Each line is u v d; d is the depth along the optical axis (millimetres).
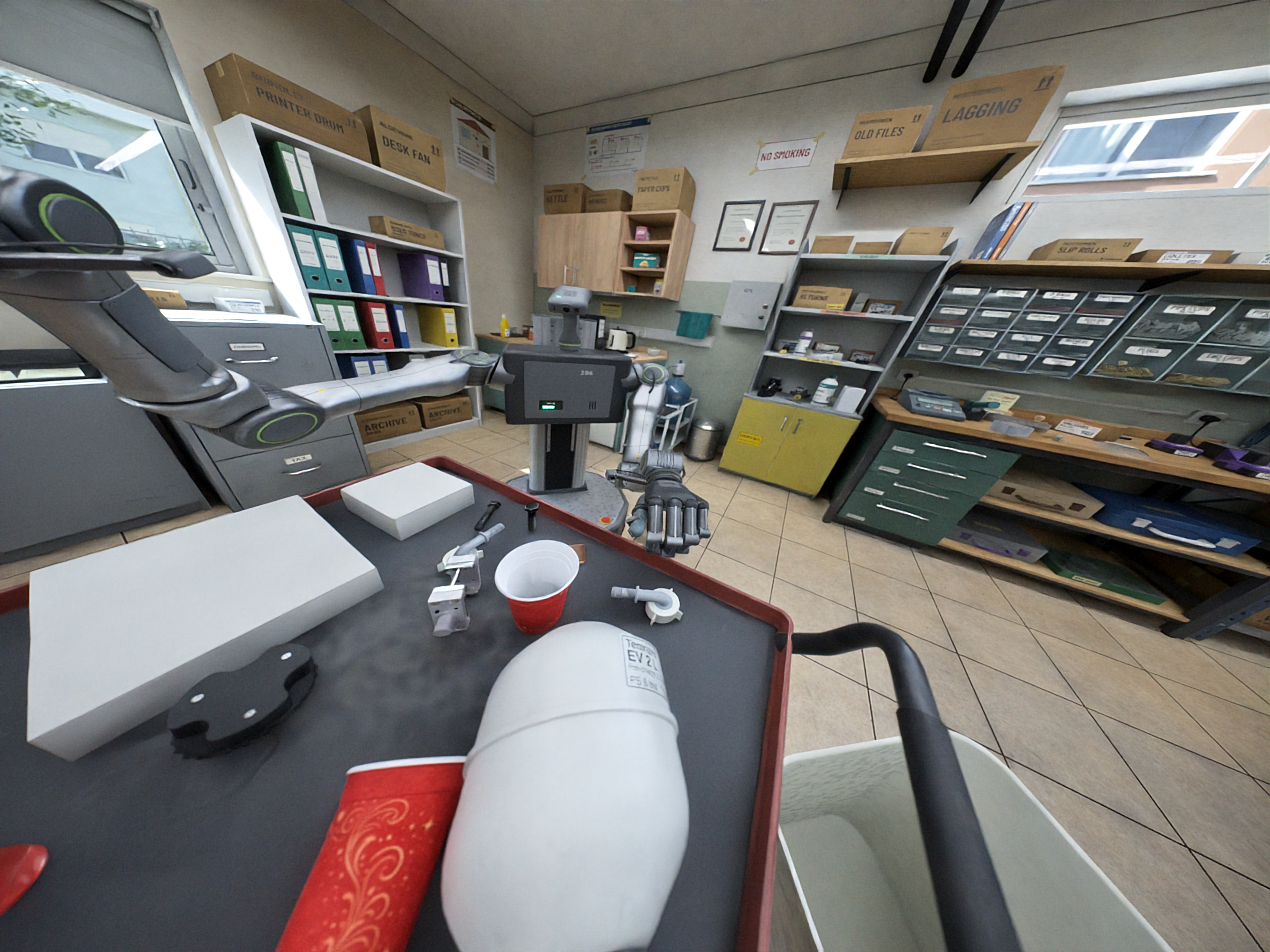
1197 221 1162
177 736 205
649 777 166
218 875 178
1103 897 359
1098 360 1305
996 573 1433
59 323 240
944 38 1142
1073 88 1183
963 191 1401
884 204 1534
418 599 351
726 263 1958
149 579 300
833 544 1506
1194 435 1317
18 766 207
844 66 1418
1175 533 1130
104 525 1065
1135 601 1214
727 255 1940
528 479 1386
